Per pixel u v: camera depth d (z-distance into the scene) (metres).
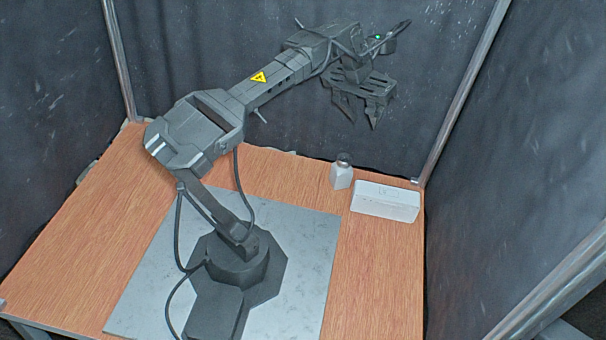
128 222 0.966
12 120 0.770
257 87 0.603
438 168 1.056
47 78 0.856
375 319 0.872
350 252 0.980
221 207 0.686
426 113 1.020
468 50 0.880
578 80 0.497
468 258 0.736
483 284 0.635
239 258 0.828
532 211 0.539
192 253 0.906
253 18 0.928
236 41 0.984
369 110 0.775
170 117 0.564
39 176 0.876
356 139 1.113
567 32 0.544
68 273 0.862
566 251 0.451
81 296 0.832
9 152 0.790
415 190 1.143
